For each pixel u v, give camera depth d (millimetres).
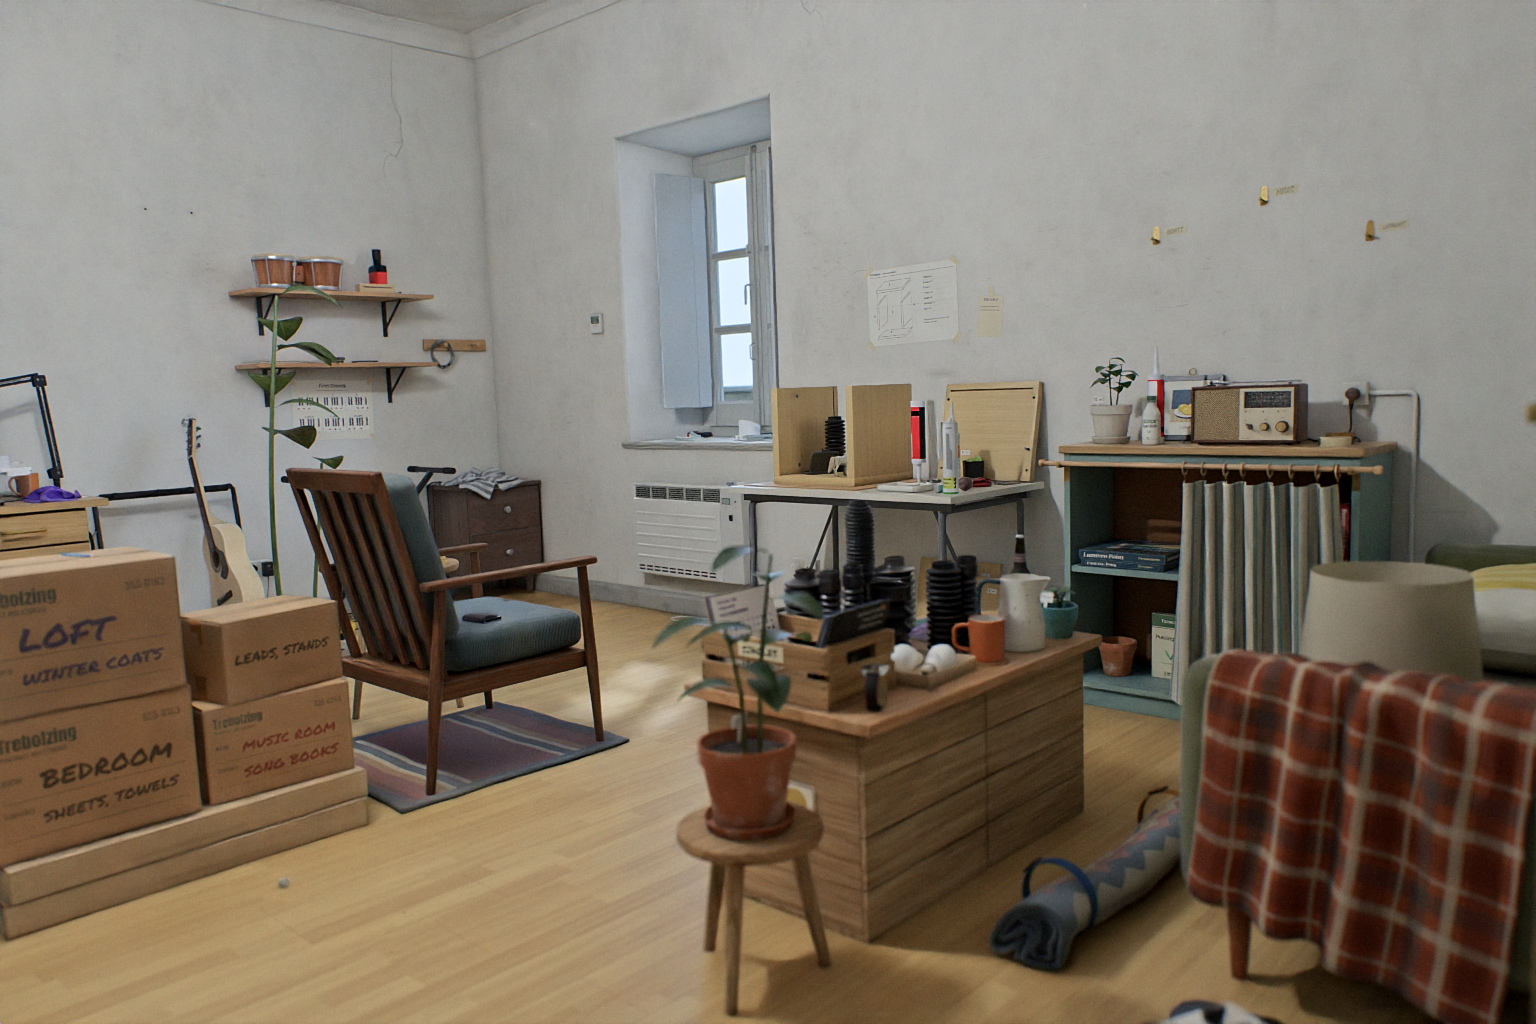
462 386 6219
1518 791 1602
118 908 2439
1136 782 2983
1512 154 3023
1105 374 3665
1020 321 4074
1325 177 3340
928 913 2286
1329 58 3300
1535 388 3043
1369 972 1745
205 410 5239
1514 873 1610
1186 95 3590
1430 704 1674
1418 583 2335
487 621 3306
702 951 2163
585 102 5577
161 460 5112
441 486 5955
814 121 4617
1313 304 3399
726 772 1947
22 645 2331
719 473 5208
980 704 2425
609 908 2358
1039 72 3923
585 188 5645
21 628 2327
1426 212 3173
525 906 2381
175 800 2570
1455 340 3158
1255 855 1861
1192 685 1924
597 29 5460
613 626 5228
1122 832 2659
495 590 6323
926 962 2093
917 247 4341
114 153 4910
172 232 5097
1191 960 2067
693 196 5612
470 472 6063
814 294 4713
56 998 2072
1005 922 2109
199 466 5232
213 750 2636
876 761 2157
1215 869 1892
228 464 5327
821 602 2464
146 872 2492
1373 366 3306
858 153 4484
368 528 3132
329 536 3272
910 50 4270
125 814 2493
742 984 2038
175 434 5149
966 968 2066
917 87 4266
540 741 3499
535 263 5988
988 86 4063
